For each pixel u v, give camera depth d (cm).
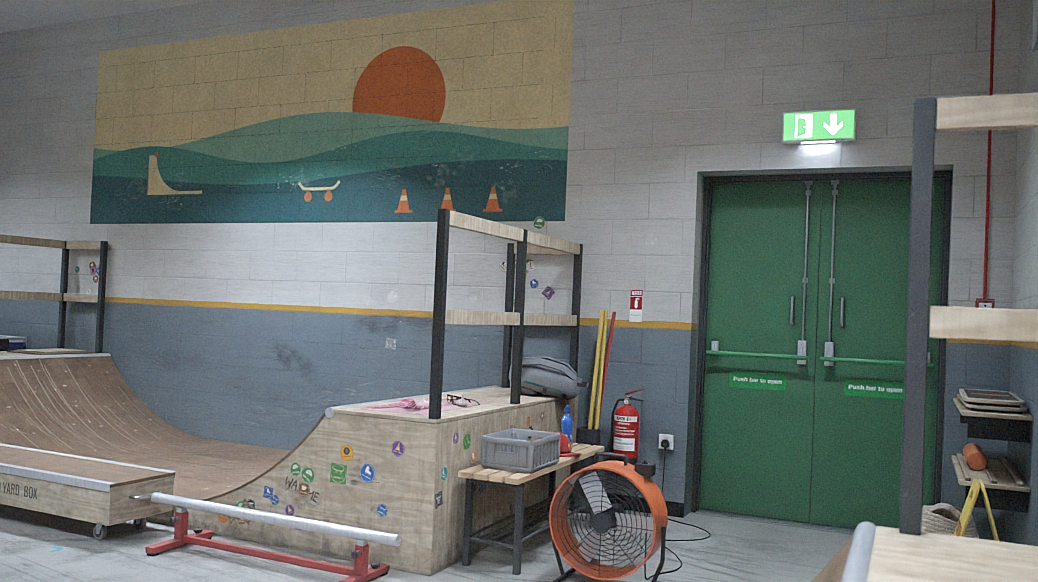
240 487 431.7
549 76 568.2
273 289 657.3
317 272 640.7
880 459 500.2
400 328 609.0
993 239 457.8
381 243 618.1
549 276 563.2
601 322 531.2
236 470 556.6
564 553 382.4
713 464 540.1
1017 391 418.3
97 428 639.0
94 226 740.7
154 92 716.7
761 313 531.2
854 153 488.2
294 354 646.7
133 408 691.9
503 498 452.5
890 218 502.6
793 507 519.3
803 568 423.2
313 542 412.4
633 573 403.3
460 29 597.4
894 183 502.4
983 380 457.4
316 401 636.9
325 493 410.5
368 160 625.2
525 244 469.9
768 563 429.6
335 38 641.4
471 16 594.1
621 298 542.4
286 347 650.2
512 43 580.3
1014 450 421.6
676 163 530.8
